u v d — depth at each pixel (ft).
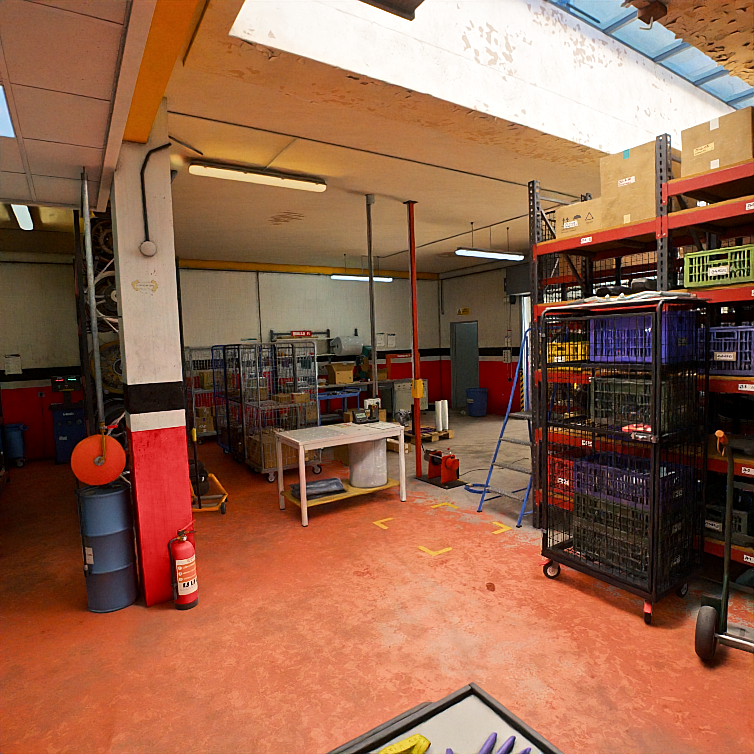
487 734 2.870
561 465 14.240
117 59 5.905
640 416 9.459
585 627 8.968
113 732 6.777
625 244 12.457
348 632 9.136
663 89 15.246
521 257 23.690
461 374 38.613
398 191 17.115
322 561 12.214
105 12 5.035
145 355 10.005
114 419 14.061
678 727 6.498
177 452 10.438
